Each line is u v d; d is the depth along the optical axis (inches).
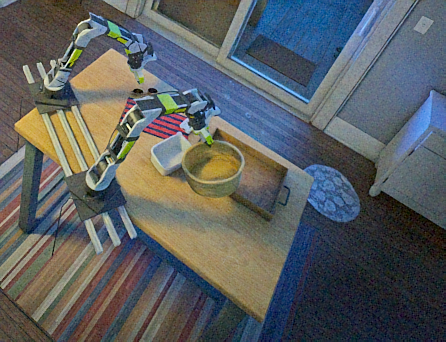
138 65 80.52
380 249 110.64
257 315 59.30
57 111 78.01
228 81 147.68
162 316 87.65
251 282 62.40
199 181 61.96
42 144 72.44
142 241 92.09
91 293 88.05
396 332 95.57
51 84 76.47
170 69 145.93
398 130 126.27
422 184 112.01
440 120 106.02
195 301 91.20
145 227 65.41
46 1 159.80
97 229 98.42
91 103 81.61
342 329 93.56
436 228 119.51
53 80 76.02
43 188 103.16
